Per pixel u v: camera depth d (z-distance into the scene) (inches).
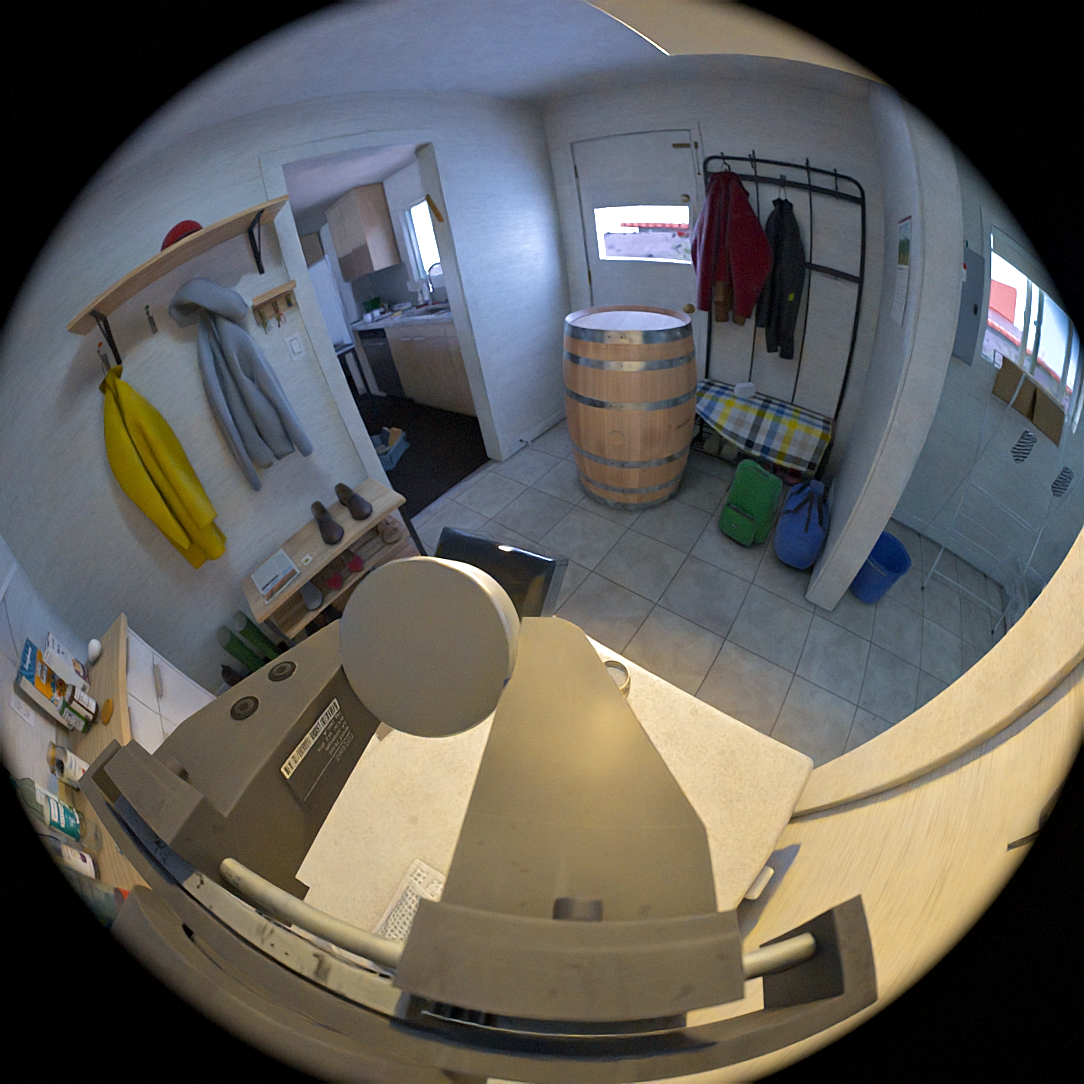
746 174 38.65
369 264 109.09
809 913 7.21
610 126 45.10
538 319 84.74
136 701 20.87
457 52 17.95
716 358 75.66
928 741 7.42
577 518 77.74
